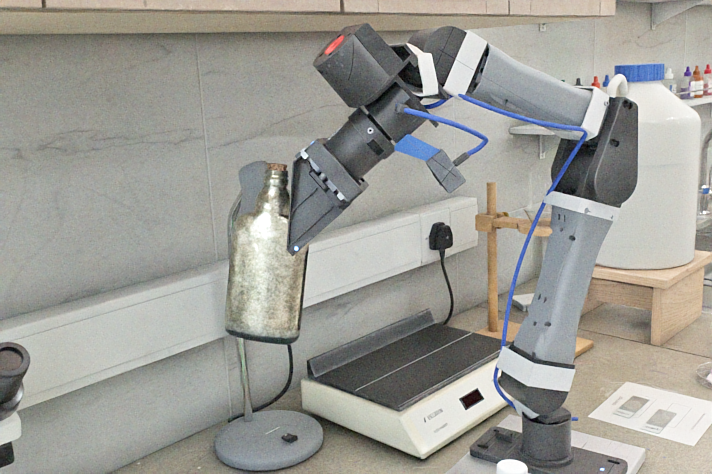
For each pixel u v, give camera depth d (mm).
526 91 824
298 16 812
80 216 960
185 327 1039
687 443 1025
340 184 766
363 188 788
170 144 1043
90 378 946
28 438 944
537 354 897
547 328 899
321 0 788
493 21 1186
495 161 1633
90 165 962
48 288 941
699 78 2249
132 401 1046
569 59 1814
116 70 973
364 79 751
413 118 779
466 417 1078
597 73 1926
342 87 760
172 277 1047
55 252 942
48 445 964
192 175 1075
